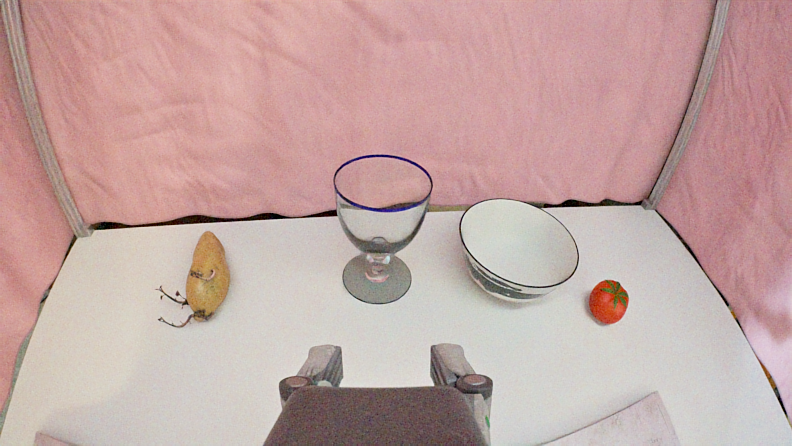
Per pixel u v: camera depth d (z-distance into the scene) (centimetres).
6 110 19.7
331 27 33.1
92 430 19.6
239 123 38.2
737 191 37.9
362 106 39.3
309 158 43.0
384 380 31.2
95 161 35.5
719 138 40.7
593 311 37.0
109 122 32.1
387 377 31.5
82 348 26.2
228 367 29.8
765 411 22.2
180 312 33.7
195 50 30.5
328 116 40.4
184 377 27.8
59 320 27.7
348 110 40.0
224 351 31.1
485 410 8.6
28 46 19.8
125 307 32.3
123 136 34.2
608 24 35.3
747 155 34.6
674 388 29.1
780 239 28.3
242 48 32.4
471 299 39.7
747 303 34.9
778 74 23.7
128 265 37.3
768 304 29.7
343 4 31.5
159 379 26.9
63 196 33.8
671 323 37.1
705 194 46.2
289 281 39.4
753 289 33.9
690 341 34.4
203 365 29.4
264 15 30.1
